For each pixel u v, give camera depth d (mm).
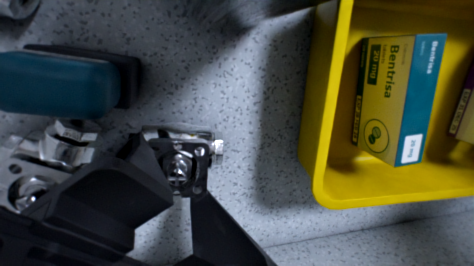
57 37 163
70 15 161
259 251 145
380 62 191
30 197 128
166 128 173
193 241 168
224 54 191
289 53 202
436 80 175
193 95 194
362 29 208
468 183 228
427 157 267
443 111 255
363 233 275
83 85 105
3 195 132
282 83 208
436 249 253
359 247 255
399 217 291
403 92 174
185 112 197
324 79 174
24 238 65
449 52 236
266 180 233
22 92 101
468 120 244
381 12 208
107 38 170
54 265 72
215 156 181
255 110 210
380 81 194
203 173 155
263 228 249
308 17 197
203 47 186
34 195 129
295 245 257
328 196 188
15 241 63
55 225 69
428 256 244
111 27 168
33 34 159
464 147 278
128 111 187
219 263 152
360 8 202
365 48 205
